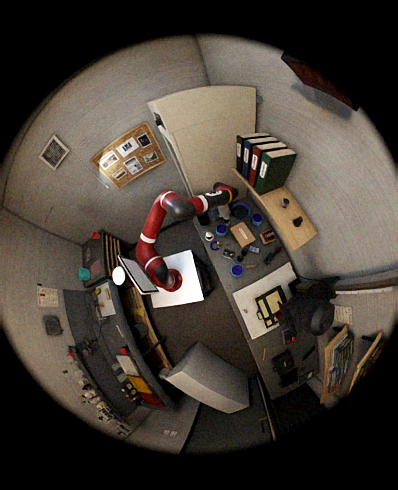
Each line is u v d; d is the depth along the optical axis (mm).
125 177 1029
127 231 1842
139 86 279
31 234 531
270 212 590
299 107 156
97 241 1439
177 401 702
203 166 708
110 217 1407
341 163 172
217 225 1127
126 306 1735
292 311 406
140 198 1397
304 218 536
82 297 1144
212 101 309
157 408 527
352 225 237
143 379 795
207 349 1469
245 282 934
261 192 602
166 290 1002
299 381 396
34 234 585
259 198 627
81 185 795
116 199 1221
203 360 1181
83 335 814
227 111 373
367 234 156
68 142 357
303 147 314
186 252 1078
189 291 974
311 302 341
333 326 381
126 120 525
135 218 1674
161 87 355
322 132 162
